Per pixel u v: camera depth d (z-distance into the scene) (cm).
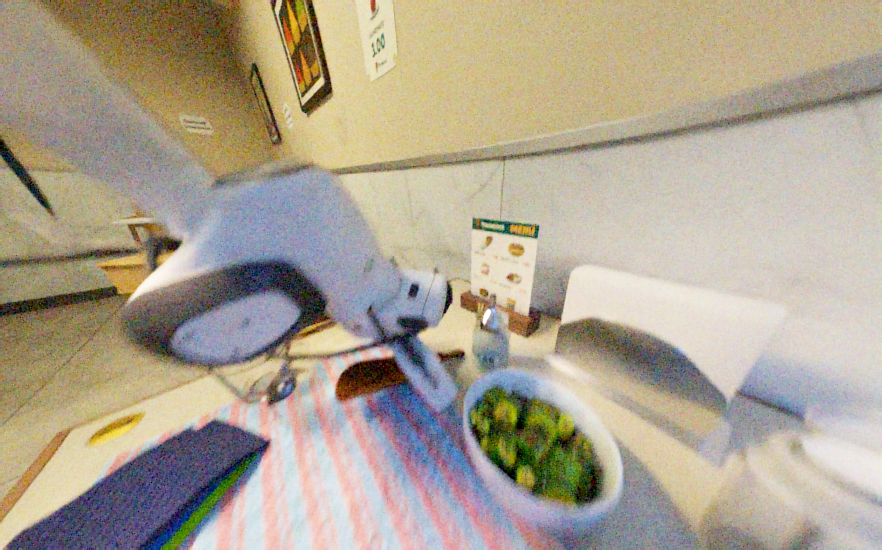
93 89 17.9
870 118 26.5
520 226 42.6
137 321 15.9
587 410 26.2
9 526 28.1
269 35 153.2
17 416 136.0
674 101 33.5
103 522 24.1
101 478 29.9
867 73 25.8
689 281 36.8
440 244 80.9
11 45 15.5
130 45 227.6
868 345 29.8
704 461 28.0
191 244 16.8
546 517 18.9
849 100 26.9
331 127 124.5
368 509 24.3
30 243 227.9
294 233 17.3
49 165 222.2
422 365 23.3
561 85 42.0
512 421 25.7
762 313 23.9
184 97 247.1
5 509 29.4
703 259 35.2
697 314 26.0
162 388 141.0
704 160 32.9
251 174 16.0
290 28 121.4
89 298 250.1
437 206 76.3
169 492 25.1
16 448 120.9
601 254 44.1
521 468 21.4
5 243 223.2
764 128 29.7
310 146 161.3
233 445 29.6
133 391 141.4
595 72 38.4
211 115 258.6
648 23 33.8
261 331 18.2
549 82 43.2
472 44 52.5
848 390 31.5
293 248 17.8
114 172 20.3
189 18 240.1
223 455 27.9
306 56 117.3
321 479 26.8
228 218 16.3
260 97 220.9
